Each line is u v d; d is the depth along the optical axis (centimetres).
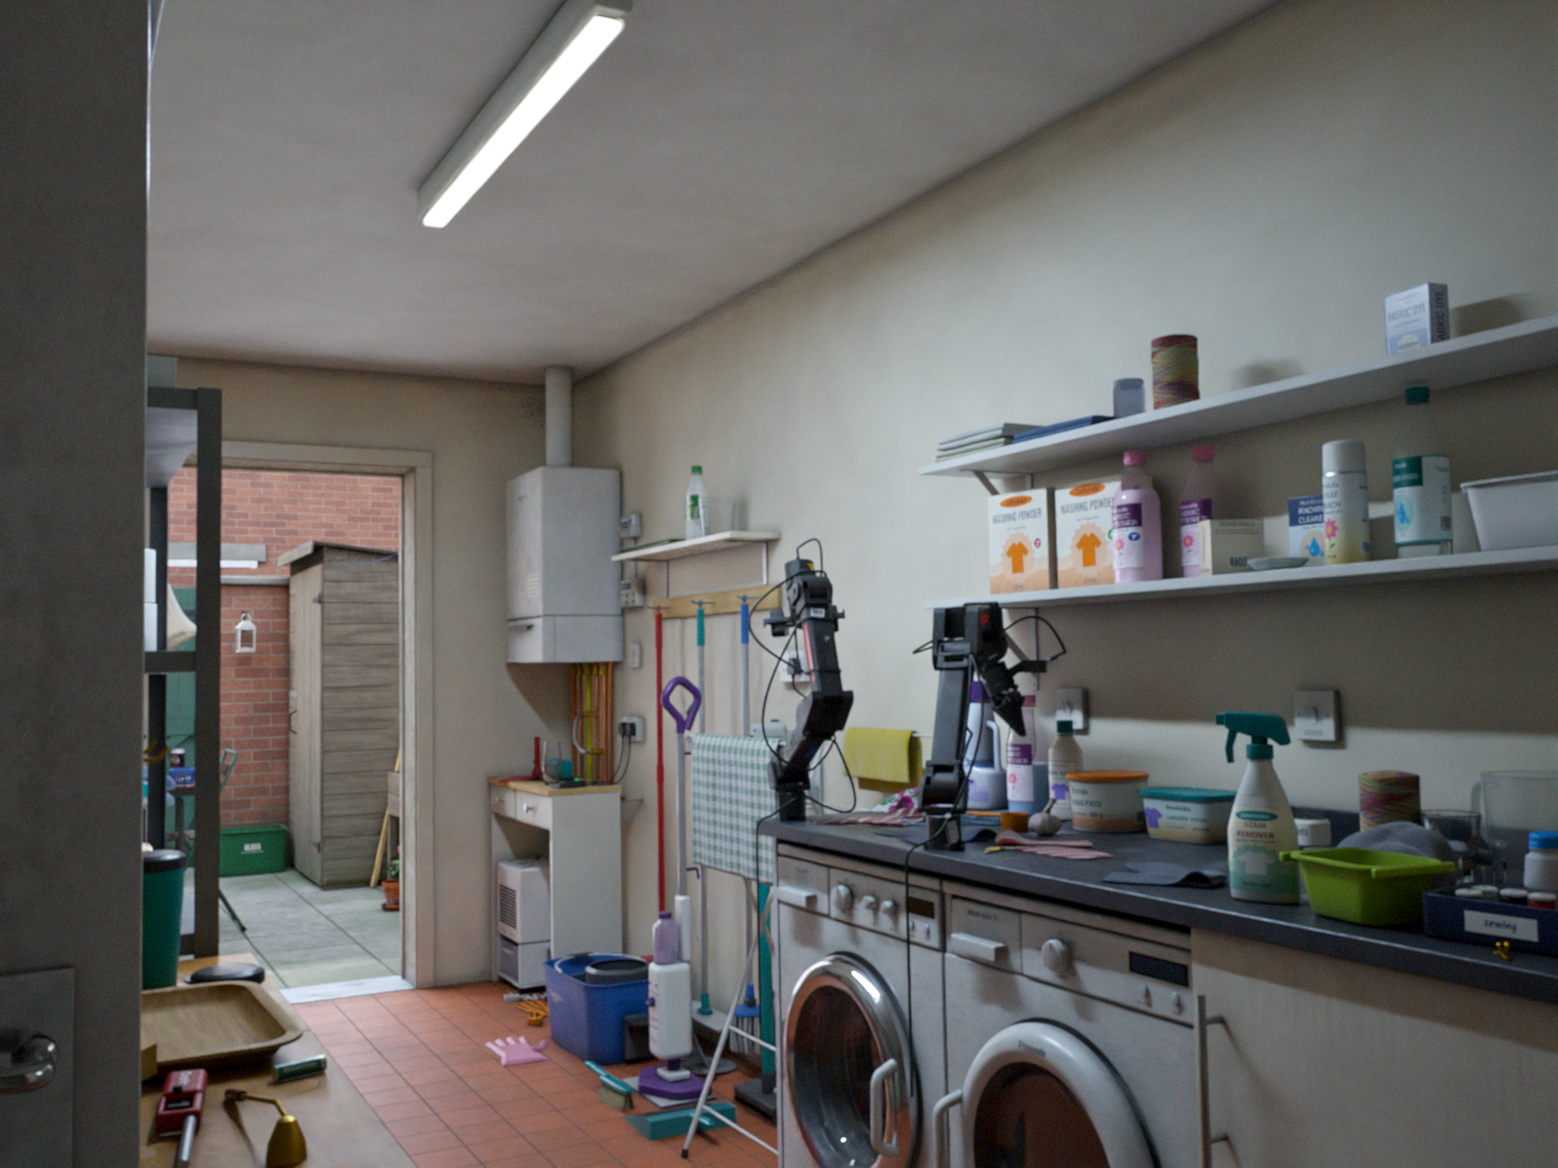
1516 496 189.2
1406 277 227.9
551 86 260.2
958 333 338.8
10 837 83.8
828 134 310.7
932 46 267.3
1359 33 236.6
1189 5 252.5
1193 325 269.8
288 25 253.6
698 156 322.6
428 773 546.4
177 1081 122.2
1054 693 305.3
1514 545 190.2
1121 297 287.9
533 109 270.7
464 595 559.1
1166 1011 192.6
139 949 87.2
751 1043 409.5
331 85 279.8
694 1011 447.5
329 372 539.6
